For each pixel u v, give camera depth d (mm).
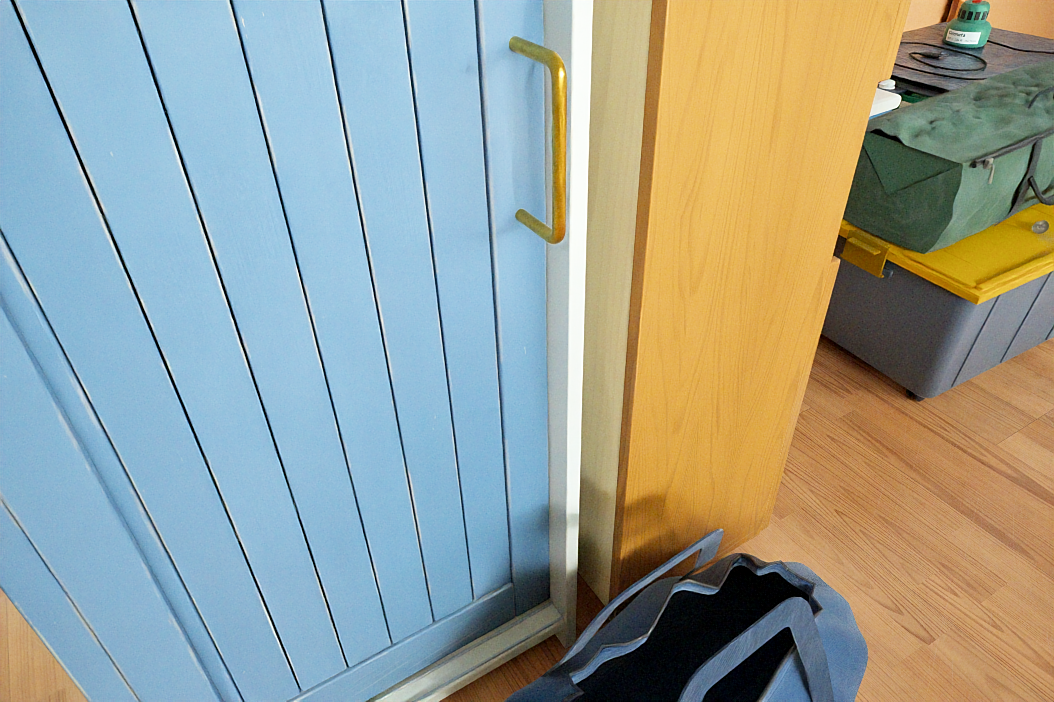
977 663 990
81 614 576
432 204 586
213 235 507
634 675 981
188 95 454
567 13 525
